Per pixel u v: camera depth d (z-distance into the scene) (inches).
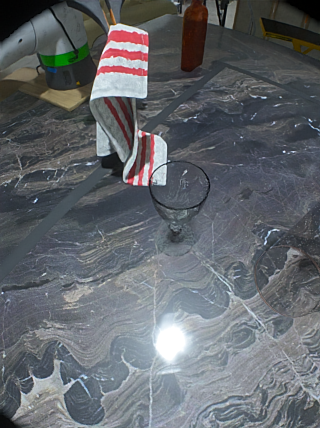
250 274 13.97
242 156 18.77
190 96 22.72
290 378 11.19
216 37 31.12
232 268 14.12
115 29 8.97
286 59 28.74
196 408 10.52
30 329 11.99
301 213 16.25
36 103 21.96
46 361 11.26
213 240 15.00
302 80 25.94
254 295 13.36
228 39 30.97
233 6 148.62
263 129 20.61
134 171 17.41
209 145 19.27
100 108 11.02
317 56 87.02
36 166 17.70
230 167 18.13
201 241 14.94
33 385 10.62
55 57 19.35
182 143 19.28
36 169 17.55
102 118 11.43
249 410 10.46
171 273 13.86
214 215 15.93
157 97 22.48
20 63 95.77
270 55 28.97
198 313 12.80
